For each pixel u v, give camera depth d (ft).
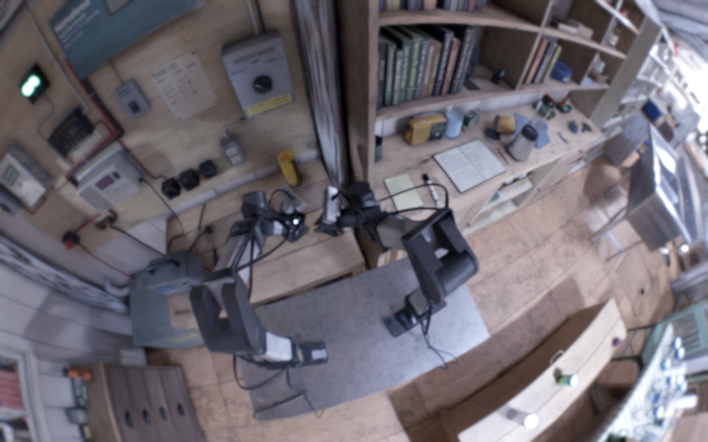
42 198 1.320
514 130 3.362
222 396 3.866
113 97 1.318
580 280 4.723
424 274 1.208
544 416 2.327
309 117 2.662
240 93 1.799
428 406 3.798
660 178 3.041
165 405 2.912
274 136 2.682
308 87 2.385
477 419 2.658
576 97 4.065
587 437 2.052
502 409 2.539
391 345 2.180
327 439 3.525
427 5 1.393
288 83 1.924
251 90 1.825
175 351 4.263
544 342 4.142
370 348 2.174
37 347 1.169
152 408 2.549
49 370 1.216
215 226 2.839
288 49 1.873
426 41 1.645
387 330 2.253
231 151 2.402
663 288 3.981
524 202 5.415
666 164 3.244
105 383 1.841
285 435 3.538
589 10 1.705
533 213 5.744
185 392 3.704
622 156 6.128
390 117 2.138
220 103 2.026
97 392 1.683
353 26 1.517
